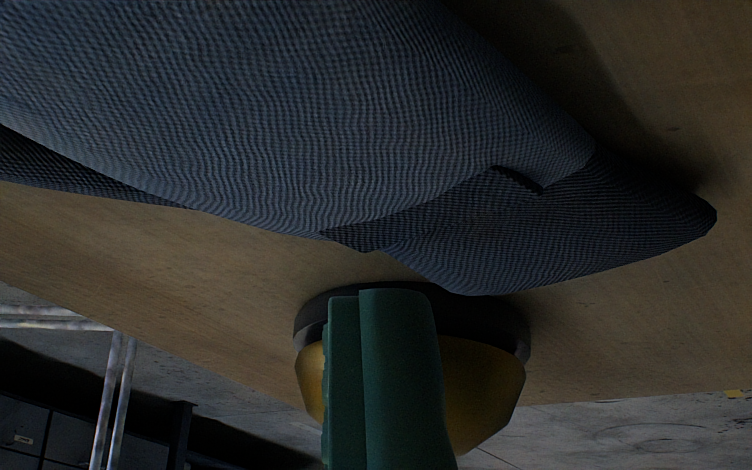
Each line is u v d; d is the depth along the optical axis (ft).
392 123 0.627
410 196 0.729
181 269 1.083
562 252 0.851
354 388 0.304
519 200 0.731
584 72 0.692
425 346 0.324
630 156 0.798
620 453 16.119
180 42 0.564
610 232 0.812
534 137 0.665
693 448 15.496
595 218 0.793
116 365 8.064
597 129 0.762
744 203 0.863
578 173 0.736
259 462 18.571
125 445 13.435
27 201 0.942
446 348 1.049
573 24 0.643
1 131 0.755
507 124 0.646
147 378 13.471
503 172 0.694
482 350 1.066
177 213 0.948
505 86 0.624
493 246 0.852
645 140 0.773
